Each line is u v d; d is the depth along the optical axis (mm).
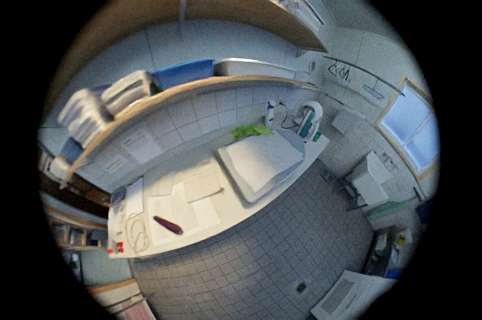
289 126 810
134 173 445
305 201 1090
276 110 854
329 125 1132
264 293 342
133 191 390
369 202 421
